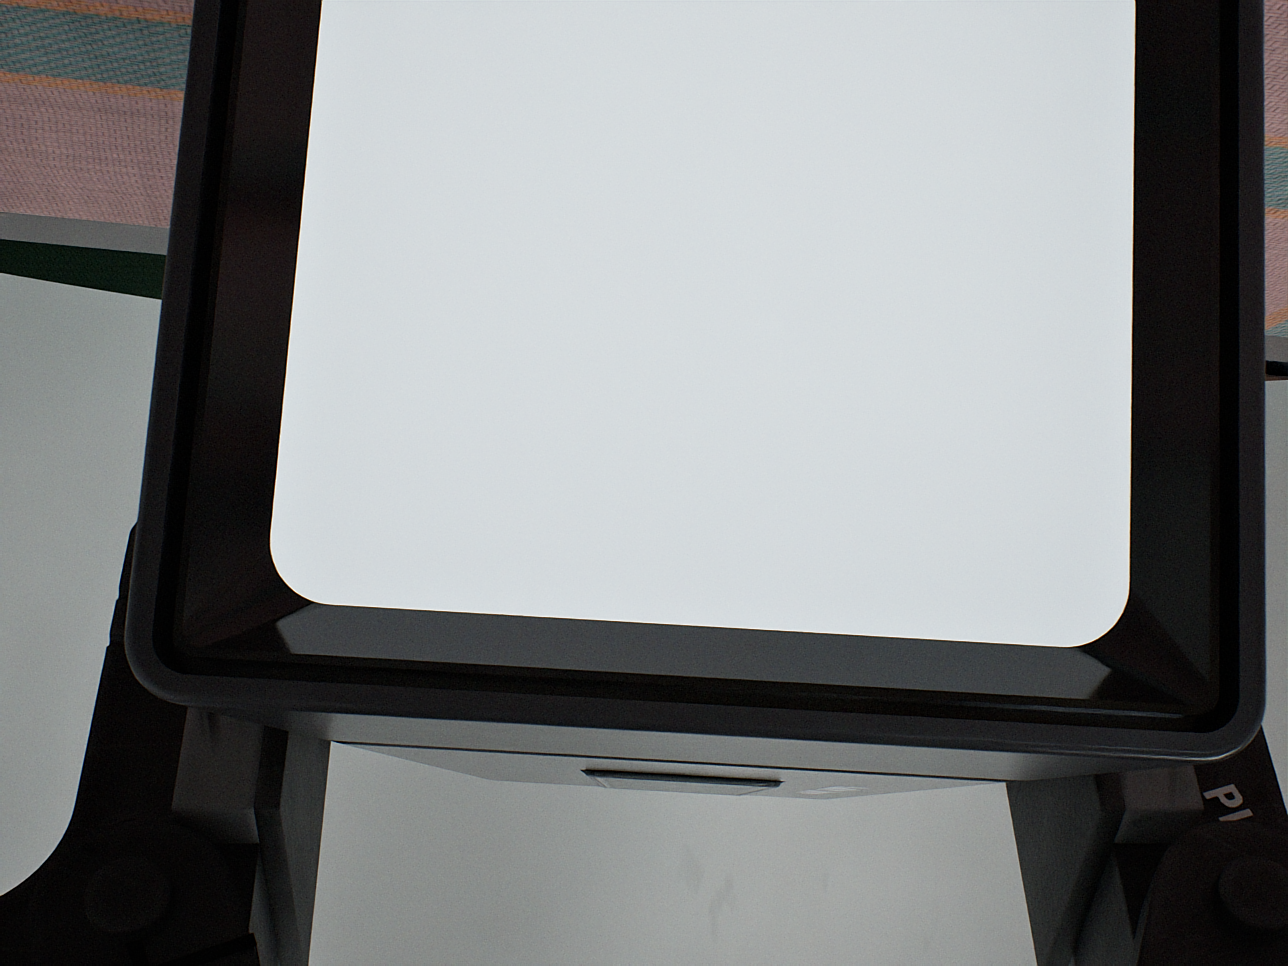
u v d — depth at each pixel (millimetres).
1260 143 95
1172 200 96
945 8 100
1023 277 97
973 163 98
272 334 95
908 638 93
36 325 311
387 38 99
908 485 95
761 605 94
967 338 96
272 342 95
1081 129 98
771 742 93
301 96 98
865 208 97
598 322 96
